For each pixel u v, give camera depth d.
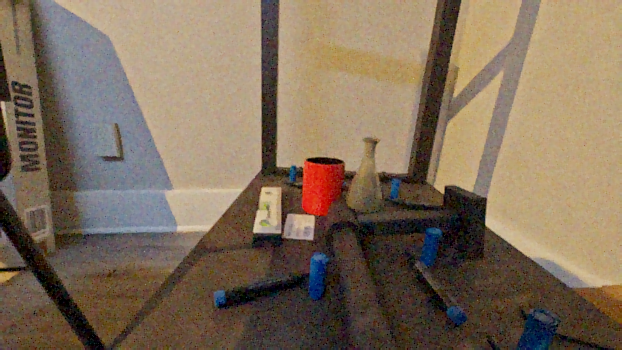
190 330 0.246
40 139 0.817
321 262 0.276
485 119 0.882
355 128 1.034
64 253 0.870
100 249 0.900
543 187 0.701
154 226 1.029
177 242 0.960
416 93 1.022
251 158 1.018
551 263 0.662
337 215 0.384
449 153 1.052
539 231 0.712
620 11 0.550
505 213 0.811
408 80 1.003
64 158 0.933
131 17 0.831
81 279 0.752
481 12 0.896
